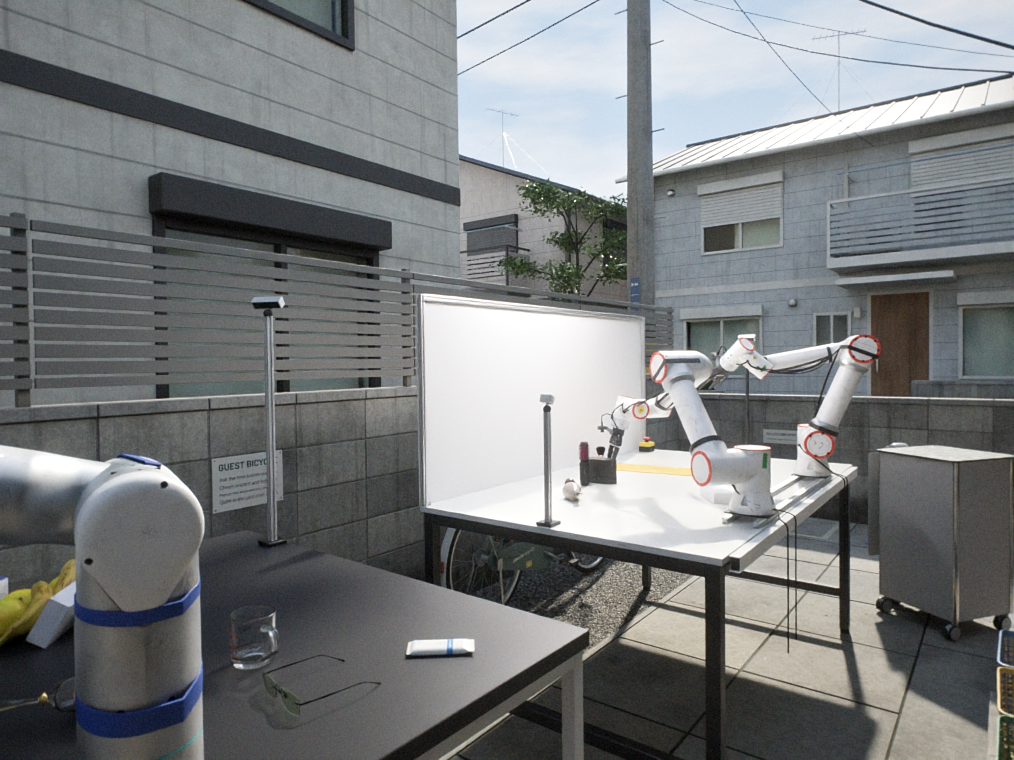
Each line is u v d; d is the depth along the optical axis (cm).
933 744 231.5
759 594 380.8
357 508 320.7
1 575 207.0
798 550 466.3
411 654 119.2
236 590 155.9
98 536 65.1
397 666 115.9
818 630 329.6
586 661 298.6
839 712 253.2
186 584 71.8
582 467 278.6
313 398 298.6
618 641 319.4
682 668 290.7
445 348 255.1
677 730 243.2
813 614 350.2
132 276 240.9
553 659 120.8
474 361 269.1
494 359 279.6
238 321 274.2
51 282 220.4
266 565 175.0
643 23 675.2
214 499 262.2
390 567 337.9
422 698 104.8
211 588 157.5
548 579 412.3
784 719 248.8
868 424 534.2
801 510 231.3
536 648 122.5
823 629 330.8
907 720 246.9
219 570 171.3
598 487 275.7
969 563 316.6
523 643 124.7
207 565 175.6
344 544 314.5
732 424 601.4
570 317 328.5
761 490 213.9
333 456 309.1
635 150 678.6
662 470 314.1
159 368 248.6
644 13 675.2
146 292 244.8
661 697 266.0
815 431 269.0
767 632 327.9
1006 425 479.2
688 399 226.5
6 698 106.4
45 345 219.1
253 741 93.4
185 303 256.4
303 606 145.1
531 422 301.6
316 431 301.5
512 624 133.8
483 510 235.9
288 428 289.7
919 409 512.1
